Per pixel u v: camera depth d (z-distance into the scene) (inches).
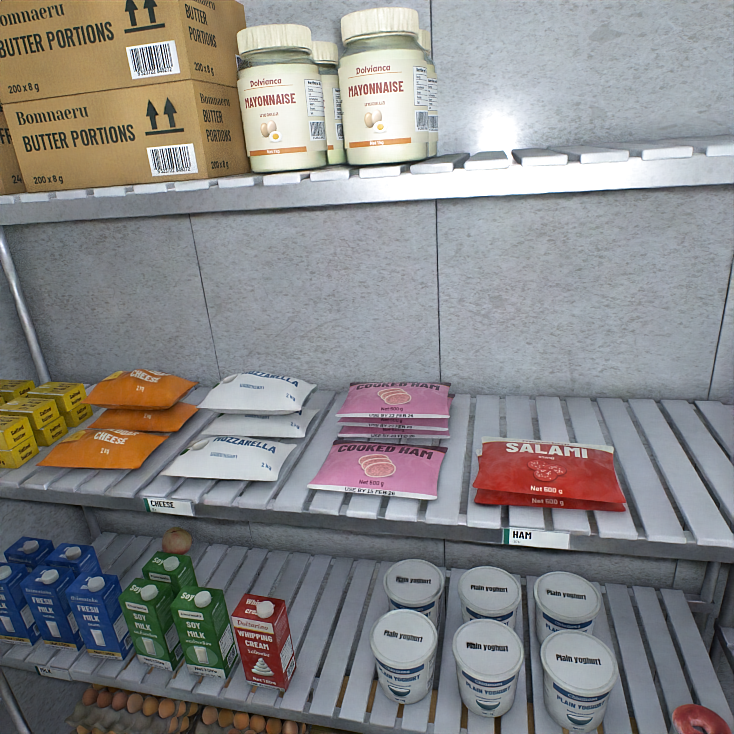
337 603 51.43
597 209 39.59
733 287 39.55
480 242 42.38
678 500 31.53
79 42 27.03
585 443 38.01
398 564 48.91
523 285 42.92
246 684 44.15
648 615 47.36
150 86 27.04
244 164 32.22
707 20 33.90
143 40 26.31
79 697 63.96
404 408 40.09
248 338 50.40
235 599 52.84
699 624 49.59
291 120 26.59
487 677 37.84
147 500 36.14
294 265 46.58
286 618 42.84
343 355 48.89
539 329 44.00
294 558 57.62
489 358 45.91
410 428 39.66
